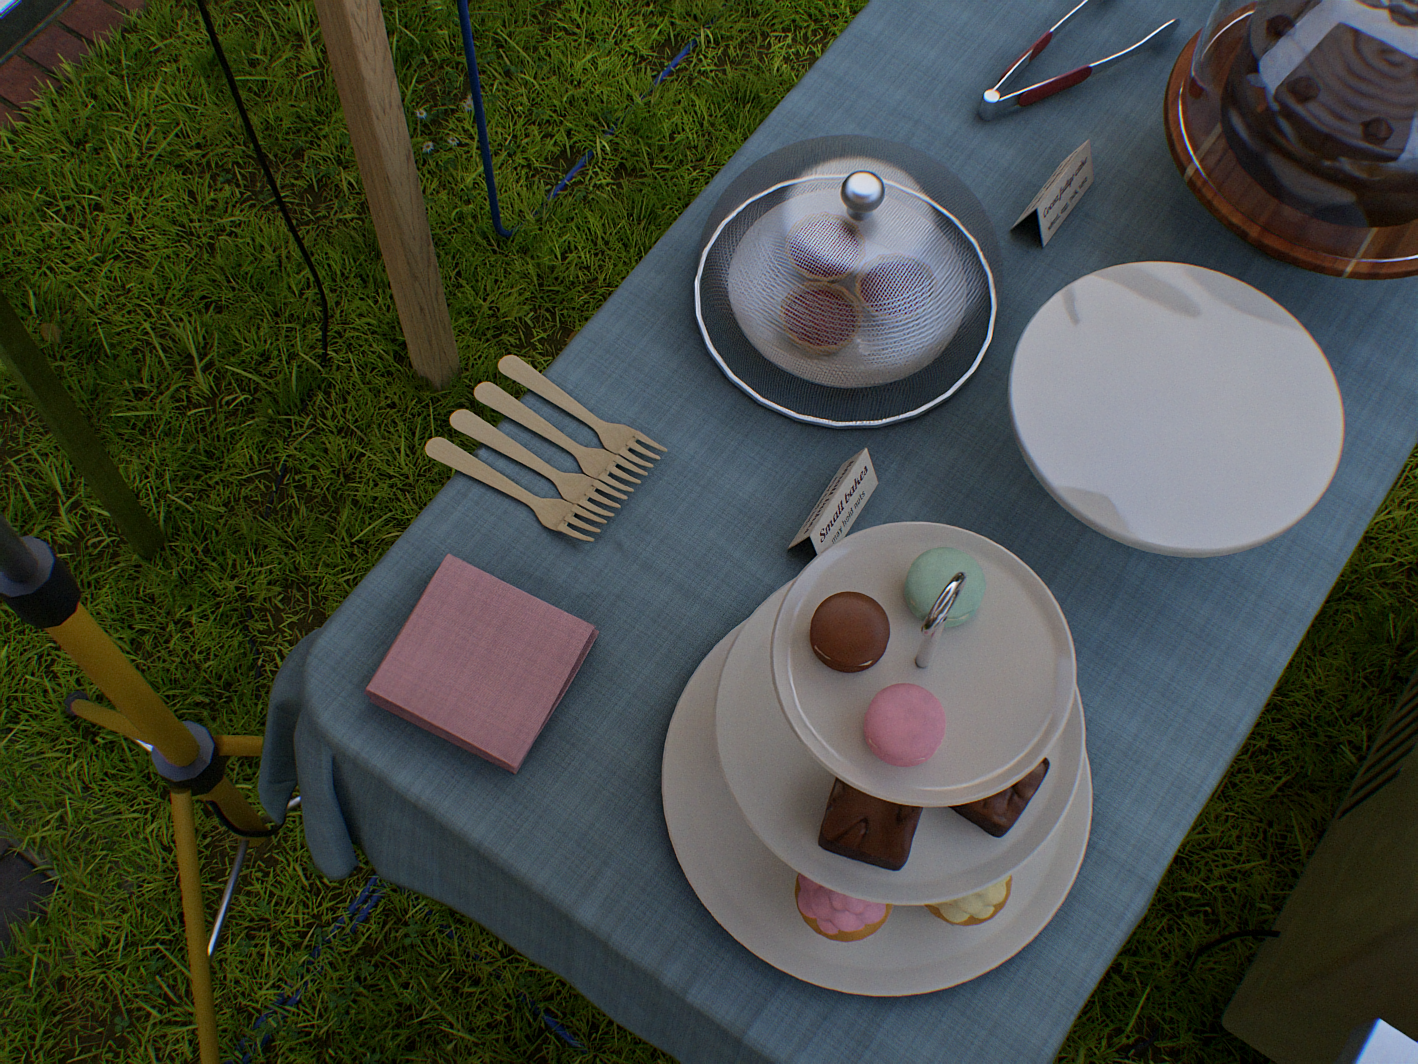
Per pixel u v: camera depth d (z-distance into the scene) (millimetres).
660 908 1130
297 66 2387
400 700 1167
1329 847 1734
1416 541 2059
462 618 1193
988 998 1105
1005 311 1338
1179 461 1154
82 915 1851
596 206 2256
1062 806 1016
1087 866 1144
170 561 2027
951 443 1286
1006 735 926
